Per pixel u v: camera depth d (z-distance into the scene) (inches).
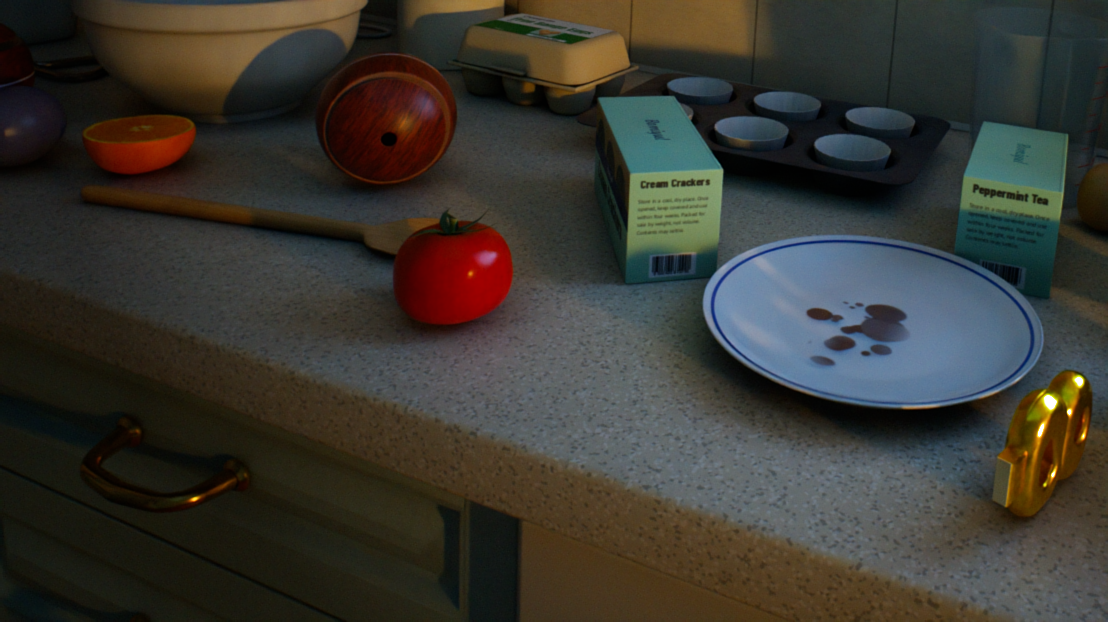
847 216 30.33
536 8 46.01
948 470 18.94
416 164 29.25
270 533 23.81
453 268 21.73
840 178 31.49
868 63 40.54
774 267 25.56
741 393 20.89
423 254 21.85
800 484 18.24
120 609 26.50
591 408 20.00
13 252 24.38
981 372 21.64
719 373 21.55
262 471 23.60
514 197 29.85
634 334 22.84
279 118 34.98
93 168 29.62
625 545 18.07
